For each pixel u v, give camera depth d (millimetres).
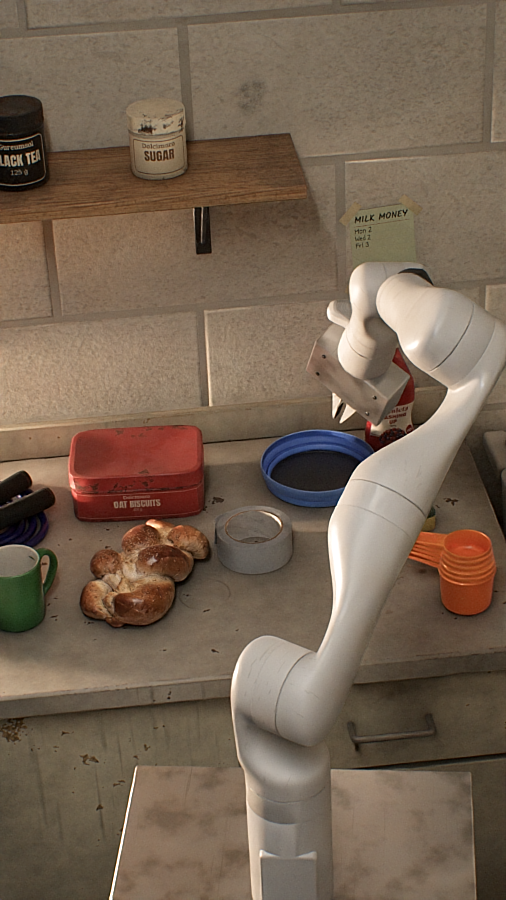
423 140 2602
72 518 2637
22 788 2403
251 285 2700
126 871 1975
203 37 2487
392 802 2050
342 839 2002
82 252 2644
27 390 2757
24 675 2324
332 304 2347
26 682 2312
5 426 2759
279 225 2652
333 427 2808
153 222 2629
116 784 2415
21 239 2622
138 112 2420
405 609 2408
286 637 2367
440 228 2679
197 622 2405
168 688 2304
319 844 1858
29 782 2398
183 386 2781
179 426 2695
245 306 2719
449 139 2605
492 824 2525
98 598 2406
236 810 2050
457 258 2709
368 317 2182
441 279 2725
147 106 2438
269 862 1857
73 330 2710
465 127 2598
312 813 1828
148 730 2371
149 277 2676
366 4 2487
